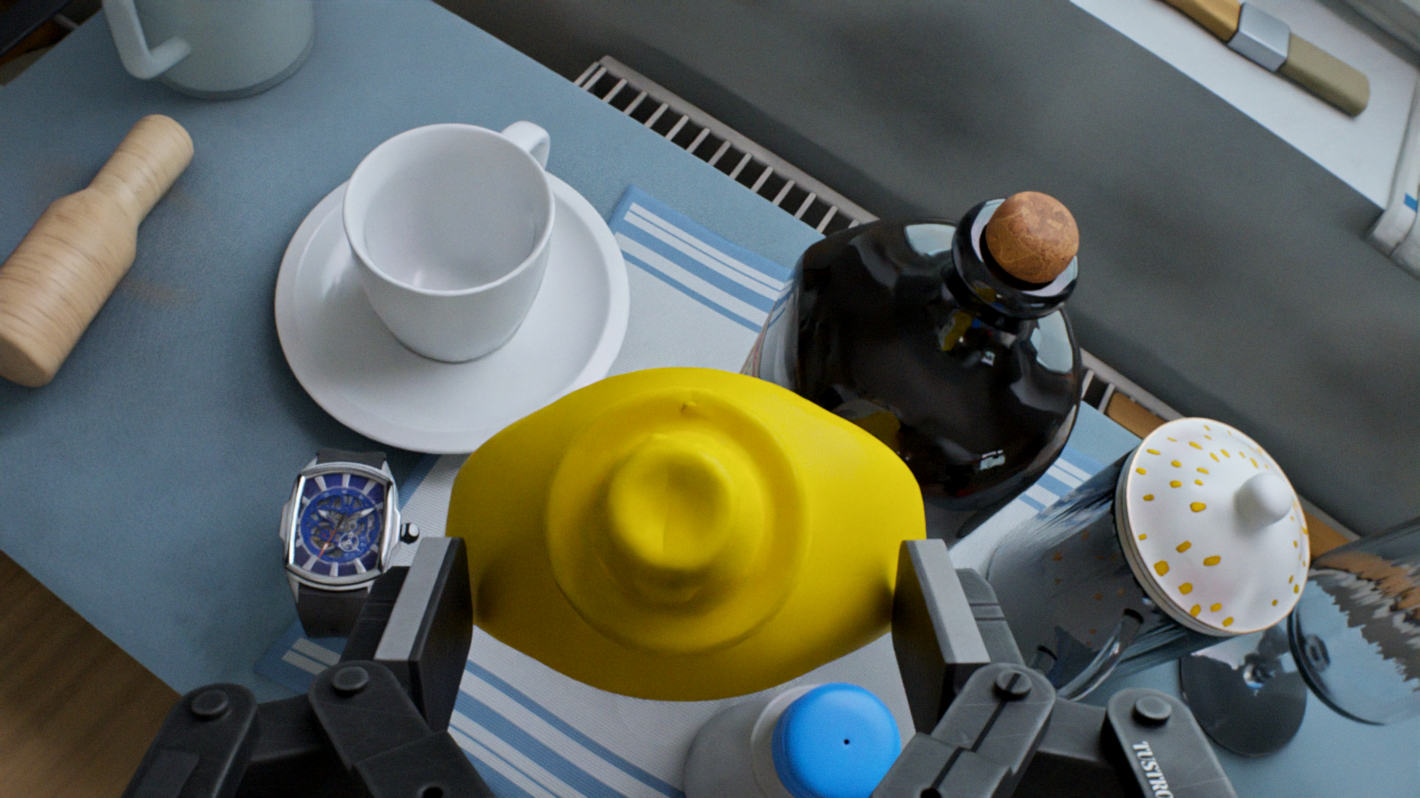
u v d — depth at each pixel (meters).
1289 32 0.563
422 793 0.120
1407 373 0.605
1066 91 0.599
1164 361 0.716
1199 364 0.699
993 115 0.641
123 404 0.438
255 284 0.474
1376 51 0.598
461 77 0.545
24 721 0.458
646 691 0.179
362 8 0.553
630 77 0.730
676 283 0.514
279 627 0.413
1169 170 0.599
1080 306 0.722
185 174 0.491
